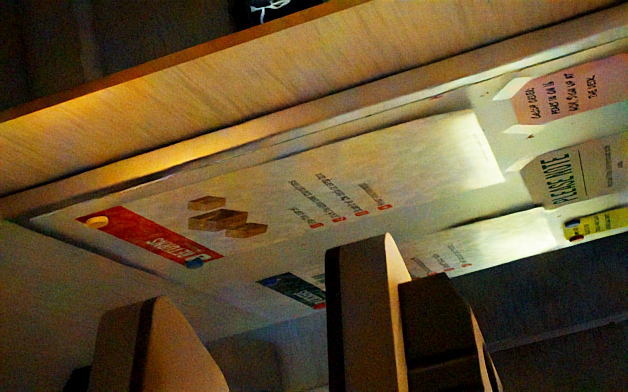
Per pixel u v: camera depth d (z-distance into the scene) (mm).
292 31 794
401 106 909
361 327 99
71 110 848
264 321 1858
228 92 878
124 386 105
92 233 1072
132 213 1033
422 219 1290
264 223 1159
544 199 1314
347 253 107
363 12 788
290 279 1450
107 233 1082
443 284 105
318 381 2881
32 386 2000
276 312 1653
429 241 1396
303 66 859
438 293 104
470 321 100
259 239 1219
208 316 1719
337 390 95
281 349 2933
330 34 812
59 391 2117
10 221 989
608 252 2880
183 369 115
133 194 983
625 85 971
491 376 107
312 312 1721
